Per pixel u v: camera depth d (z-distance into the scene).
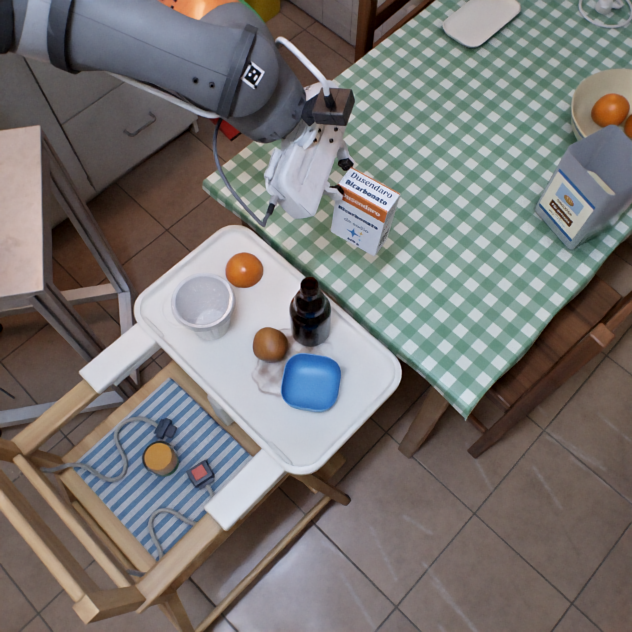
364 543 1.736
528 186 1.324
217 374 1.145
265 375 1.146
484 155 1.356
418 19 1.520
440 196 1.310
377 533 1.747
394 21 2.240
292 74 0.799
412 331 1.184
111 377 1.134
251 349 1.166
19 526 0.857
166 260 2.090
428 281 1.228
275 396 1.130
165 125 2.127
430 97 1.420
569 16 1.533
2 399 1.887
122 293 1.884
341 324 1.189
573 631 1.655
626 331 2.012
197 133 2.309
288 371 1.128
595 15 1.535
